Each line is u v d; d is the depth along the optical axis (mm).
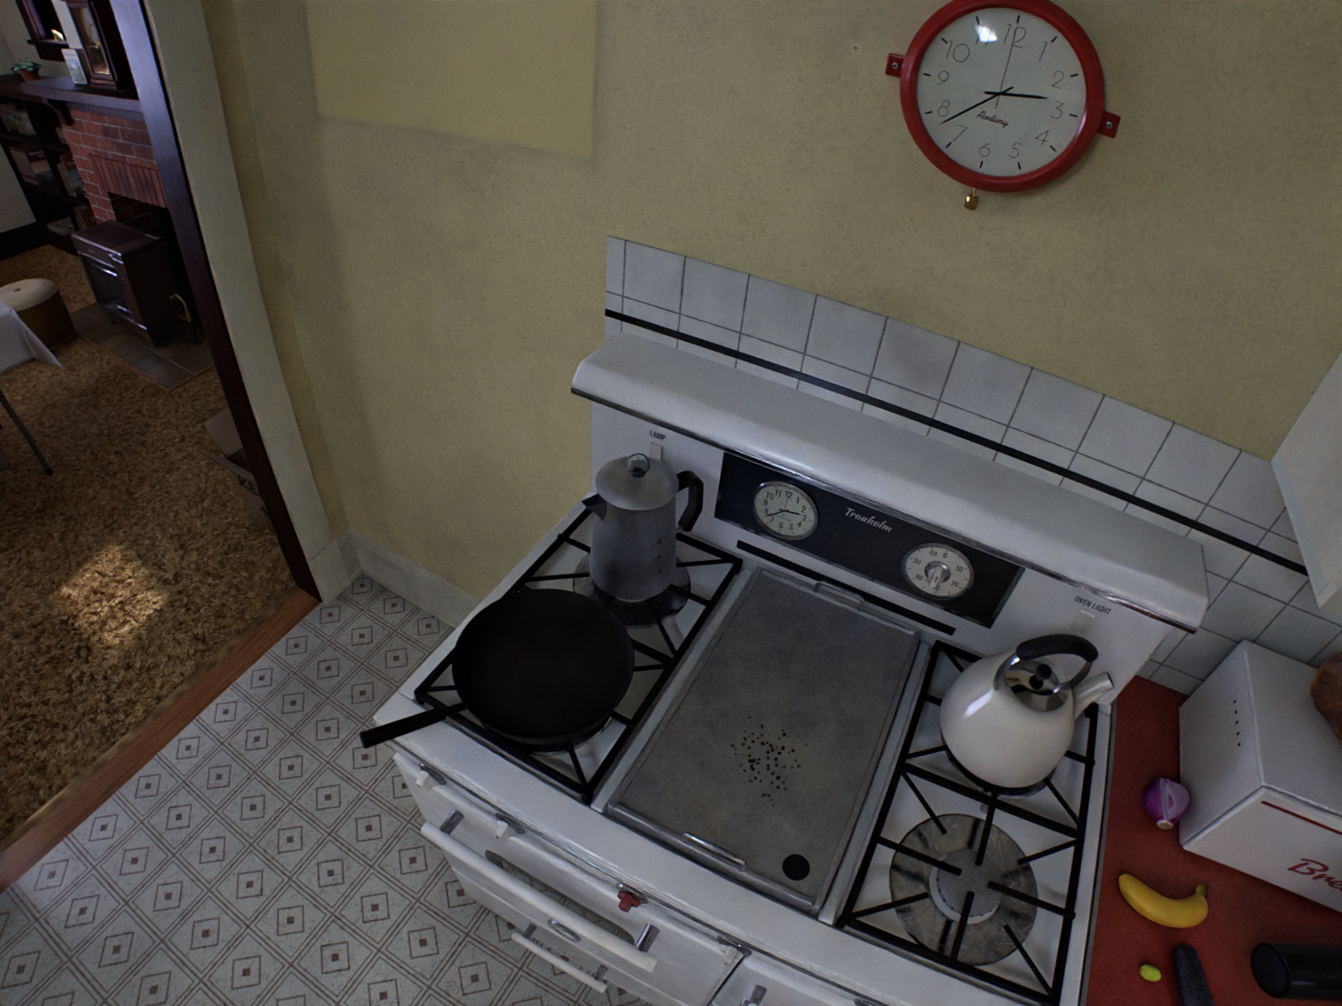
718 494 1176
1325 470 657
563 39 944
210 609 2055
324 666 1959
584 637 1032
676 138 964
